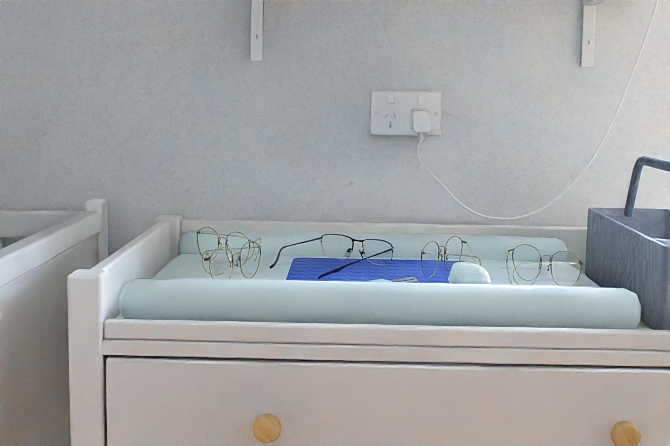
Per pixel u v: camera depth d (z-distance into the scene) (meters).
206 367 1.132
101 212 1.625
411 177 1.667
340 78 1.647
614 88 1.642
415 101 1.615
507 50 1.637
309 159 1.665
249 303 1.158
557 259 1.567
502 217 1.673
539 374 1.126
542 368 1.128
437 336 1.128
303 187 1.672
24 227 1.640
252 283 1.174
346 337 1.129
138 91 1.655
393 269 1.434
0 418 1.177
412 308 1.155
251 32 1.628
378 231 1.634
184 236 1.586
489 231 1.631
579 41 1.633
